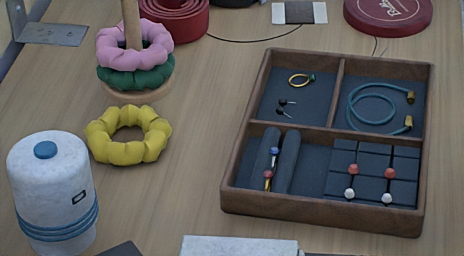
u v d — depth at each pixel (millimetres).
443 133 819
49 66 923
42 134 694
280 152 794
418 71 864
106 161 792
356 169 746
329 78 879
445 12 980
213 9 1000
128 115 822
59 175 658
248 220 739
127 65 835
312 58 882
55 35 965
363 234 722
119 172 790
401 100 848
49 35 965
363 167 759
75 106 868
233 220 739
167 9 936
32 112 863
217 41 949
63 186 662
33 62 929
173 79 888
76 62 927
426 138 770
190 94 877
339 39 945
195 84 890
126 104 868
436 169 781
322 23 969
